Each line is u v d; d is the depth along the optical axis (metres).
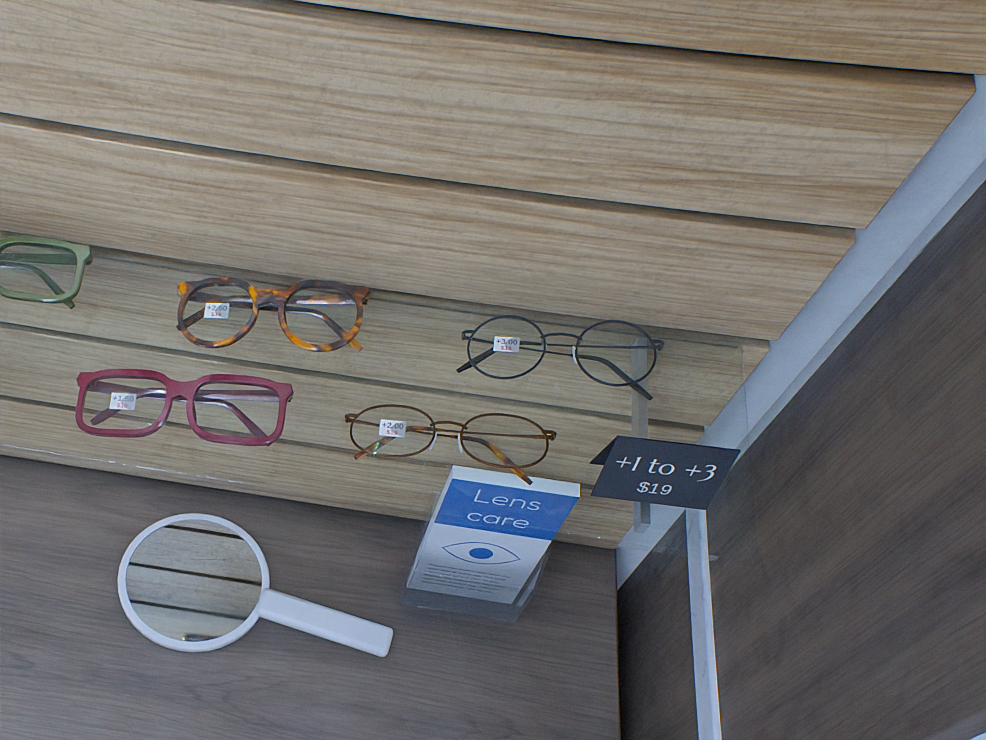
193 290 0.726
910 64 0.563
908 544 0.627
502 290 0.733
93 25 0.606
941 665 0.583
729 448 0.644
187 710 0.915
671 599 0.958
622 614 1.079
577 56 0.579
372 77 0.606
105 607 0.957
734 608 0.831
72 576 0.969
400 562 0.992
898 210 0.663
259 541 0.996
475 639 0.959
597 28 0.565
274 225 0.711
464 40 0.580
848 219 0.648
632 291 0.718
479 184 0.659
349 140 0.644
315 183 0.676
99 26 0.606
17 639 0.938
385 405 0.686
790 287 0.698
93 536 0.990
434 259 0.717
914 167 0.614
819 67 0.578
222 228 0.721
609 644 0.964
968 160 0.630
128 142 0.674
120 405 0.676
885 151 0.607
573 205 0.666
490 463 0.664
